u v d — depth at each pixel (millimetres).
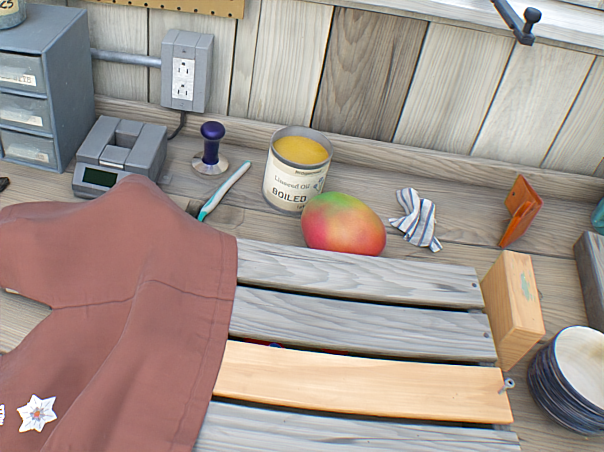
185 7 719
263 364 434
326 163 648
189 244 548
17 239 529
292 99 783
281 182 667
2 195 718
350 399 398
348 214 573
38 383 436
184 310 480
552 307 527
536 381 414
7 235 533
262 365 433
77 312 505
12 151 764
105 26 805
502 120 691
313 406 397
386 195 716
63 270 531
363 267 525
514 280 472
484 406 376
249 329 467
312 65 740
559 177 671
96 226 564
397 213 685
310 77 752
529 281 468
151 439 372
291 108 793
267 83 780
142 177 650
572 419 376
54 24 702
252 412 395
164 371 420
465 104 697
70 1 796
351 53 710
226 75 793
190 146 816
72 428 361
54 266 528
